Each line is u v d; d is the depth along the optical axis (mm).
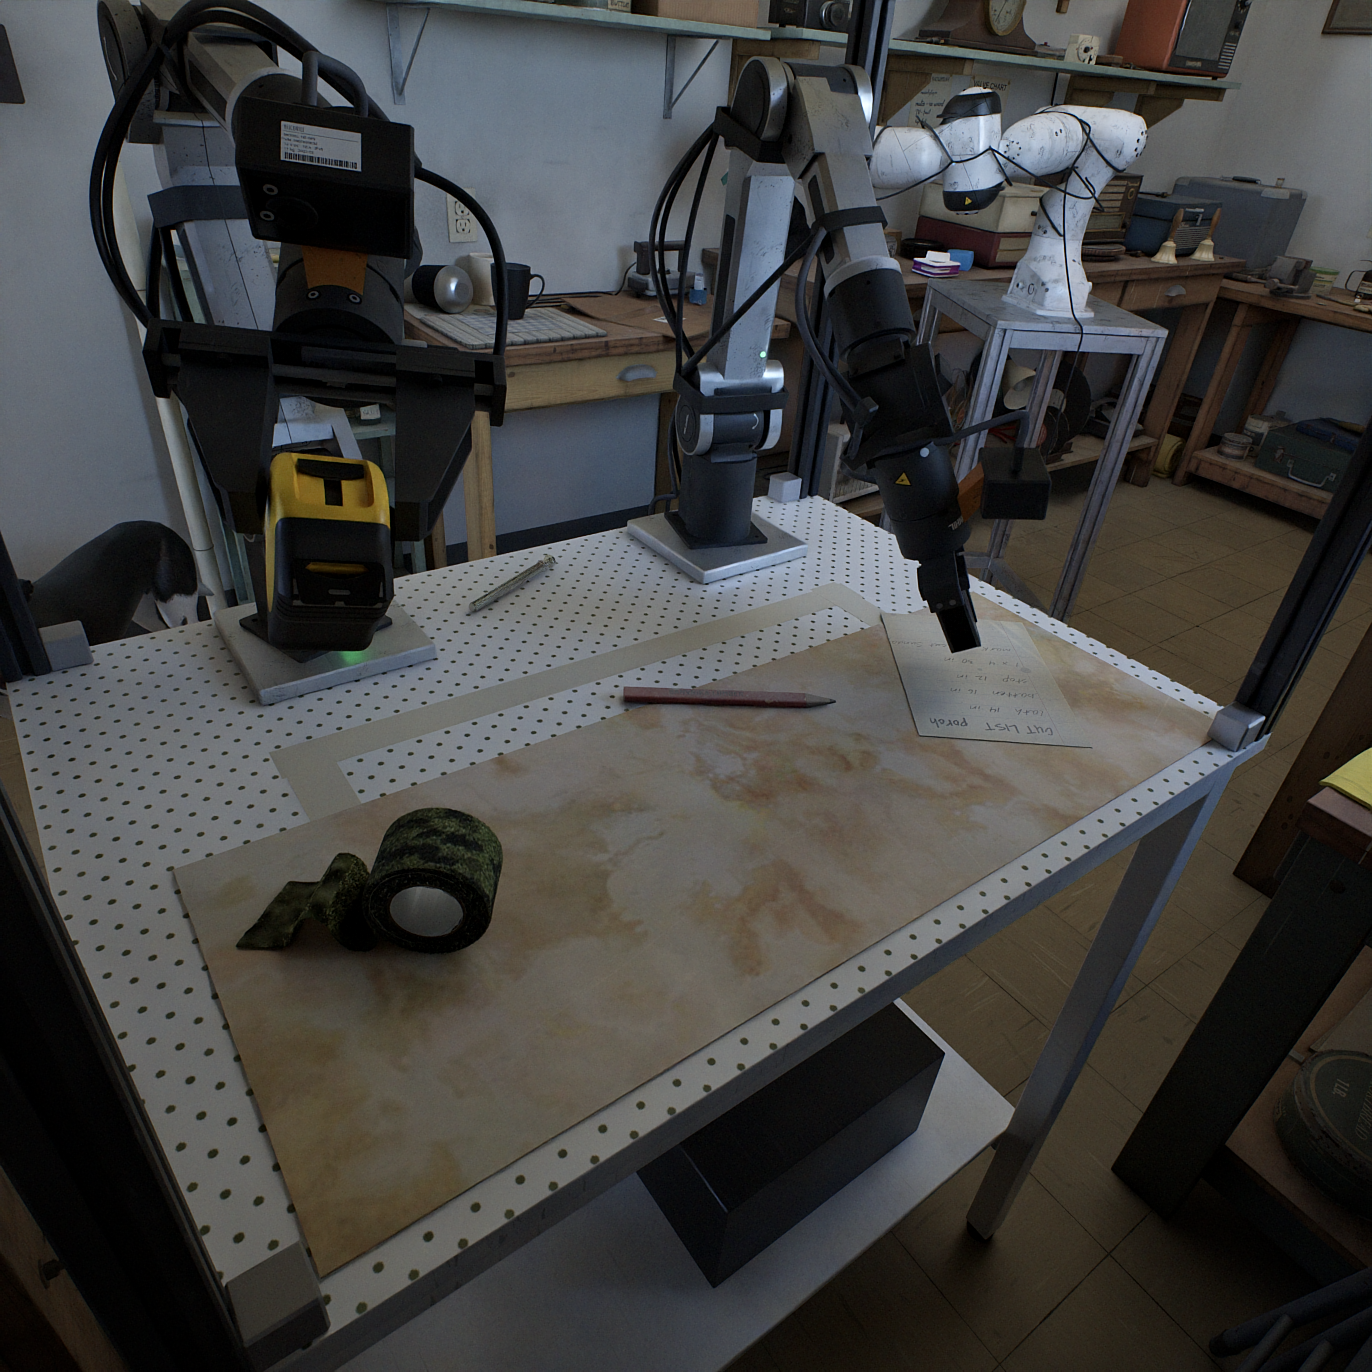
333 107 476
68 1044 232
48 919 217
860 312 670
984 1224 1216
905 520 721
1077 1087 1448
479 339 1962
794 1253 996
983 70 2916
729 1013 507
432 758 673
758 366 891
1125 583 2993
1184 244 3207
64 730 669
